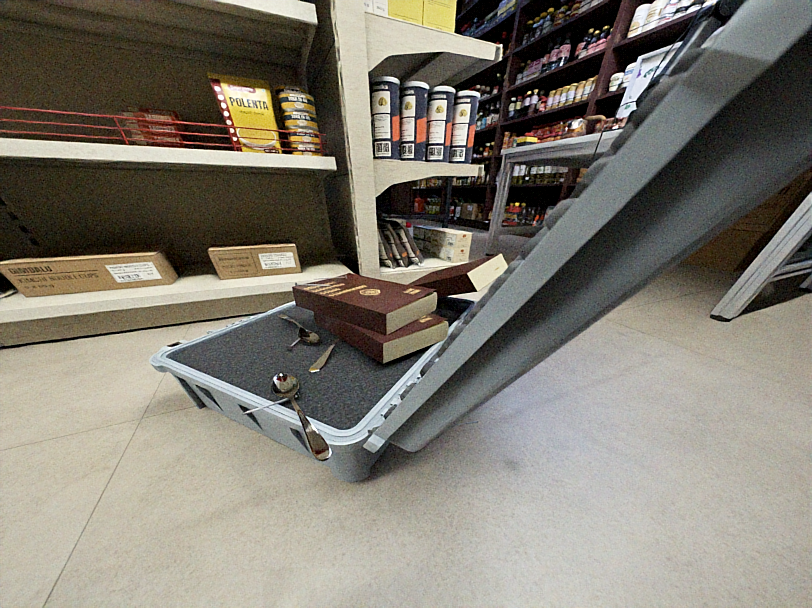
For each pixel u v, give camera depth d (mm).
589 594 283
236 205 1030
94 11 619
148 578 291
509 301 122
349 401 363
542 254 106
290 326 564
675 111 72
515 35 2206
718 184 85
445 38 693
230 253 855
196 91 831
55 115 756
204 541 323
